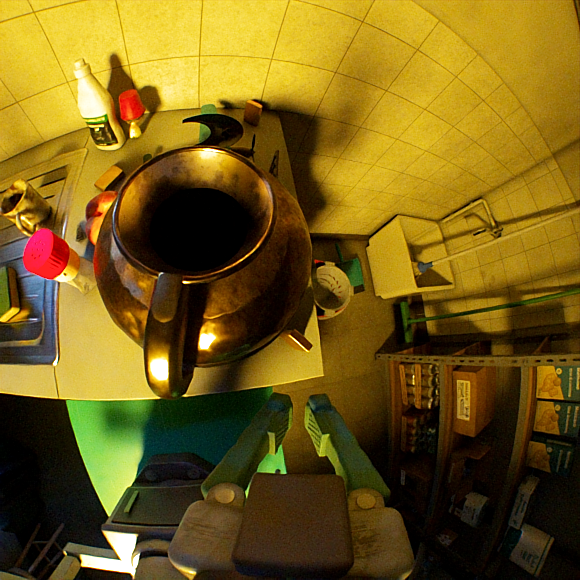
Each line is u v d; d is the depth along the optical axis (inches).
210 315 6.50
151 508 9.68
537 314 23.76
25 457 25.38
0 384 8.73
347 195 35.46
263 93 15.56
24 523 16.64
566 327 17.50
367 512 2.31
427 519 28.65
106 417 14.96
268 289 7.07
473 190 30.93
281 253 7.30
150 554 6.20
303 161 26.39
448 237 44.23
